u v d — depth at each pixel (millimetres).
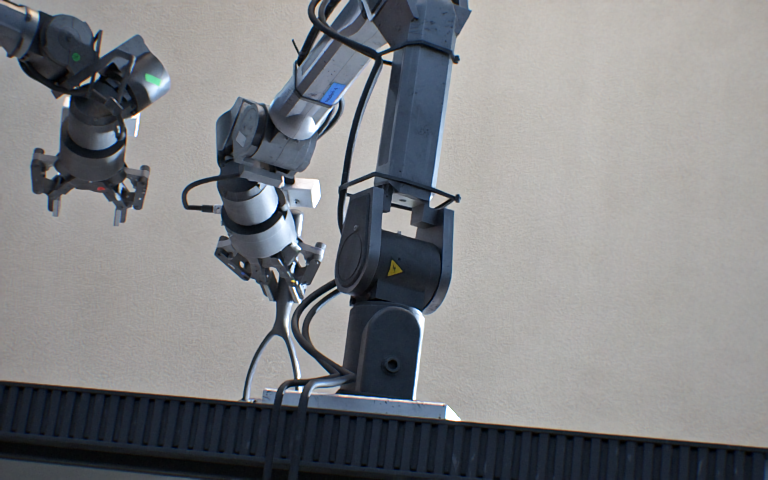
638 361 2229
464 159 2394
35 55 1587
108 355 2428
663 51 2374
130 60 1625
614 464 1038
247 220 1602
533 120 2388
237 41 2556
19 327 2480
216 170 2488
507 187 2362
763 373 2183
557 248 2313
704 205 2281
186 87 2551
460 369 2287
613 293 2270
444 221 1251
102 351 2432
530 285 2304
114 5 2635
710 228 2268
